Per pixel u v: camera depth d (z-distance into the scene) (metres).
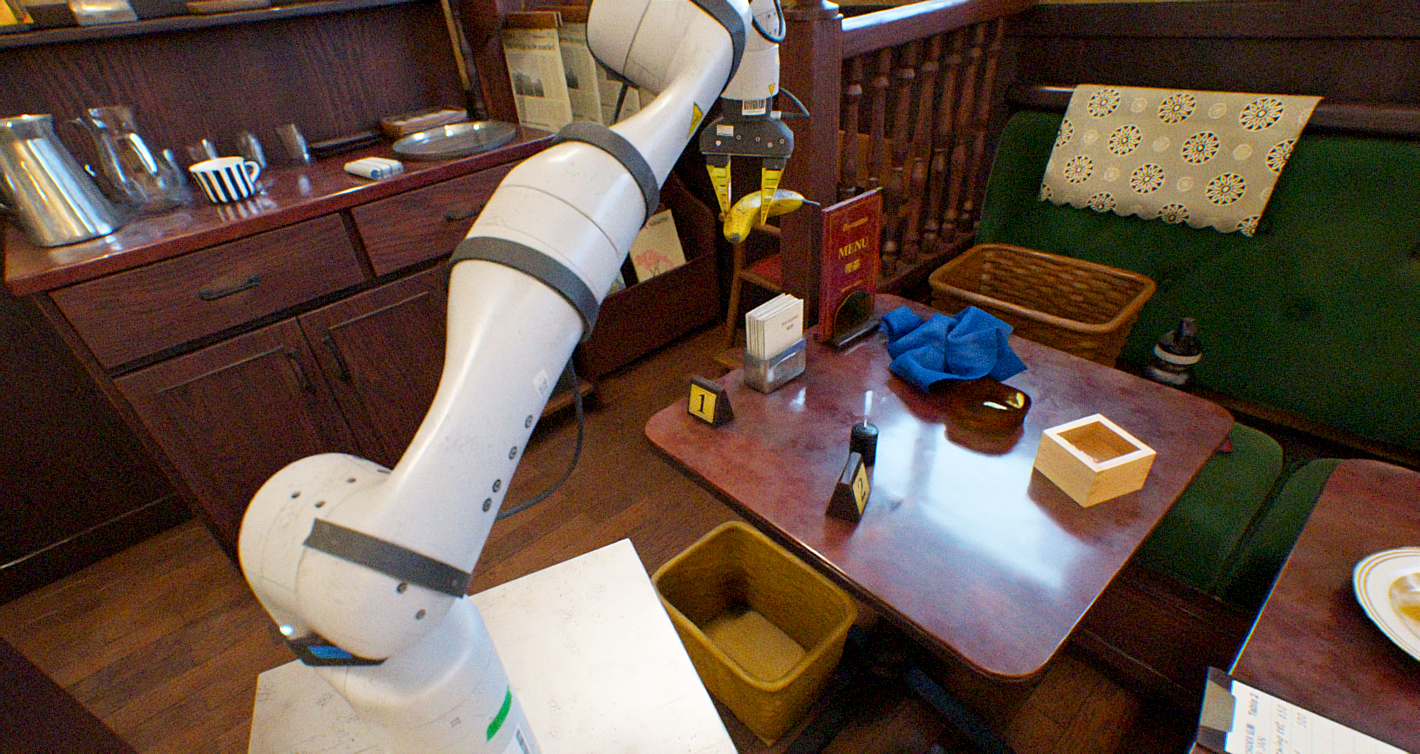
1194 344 0.972
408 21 1.729
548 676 0.613
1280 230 1.096
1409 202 0.981
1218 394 1.345
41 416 1.579
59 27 1.341
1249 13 1.091
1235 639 1.009
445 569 0.347
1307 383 1.132
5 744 0.819
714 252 2.370
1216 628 1.024
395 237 1.484
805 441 0.923
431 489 0.337
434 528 0.339
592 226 0.398
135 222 1.316
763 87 0.765
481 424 0.357
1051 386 0.977
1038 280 1.347
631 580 0.698
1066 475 0.791
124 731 1.356
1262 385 1.182
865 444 0.846
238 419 1.416
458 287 0.377
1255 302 1.146
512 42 1.825
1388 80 1.021
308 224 1.359
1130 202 1.253
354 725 0.589
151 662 1.490
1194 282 1.201
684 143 0.464
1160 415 0.901
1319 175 1.042
